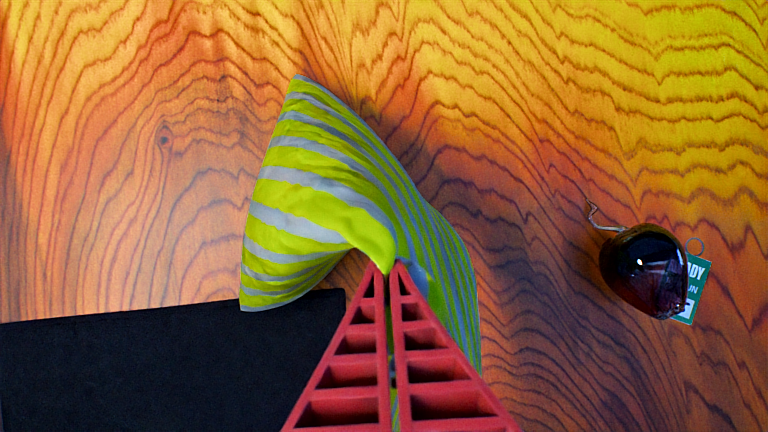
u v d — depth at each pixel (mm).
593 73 592
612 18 595
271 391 554
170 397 547
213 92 562
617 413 584
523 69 587
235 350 553
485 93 583
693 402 590
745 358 596
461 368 155
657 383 588
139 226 553
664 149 596
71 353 541
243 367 553
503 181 582
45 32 552
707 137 600
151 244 553
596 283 586
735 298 597
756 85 605
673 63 599
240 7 566
